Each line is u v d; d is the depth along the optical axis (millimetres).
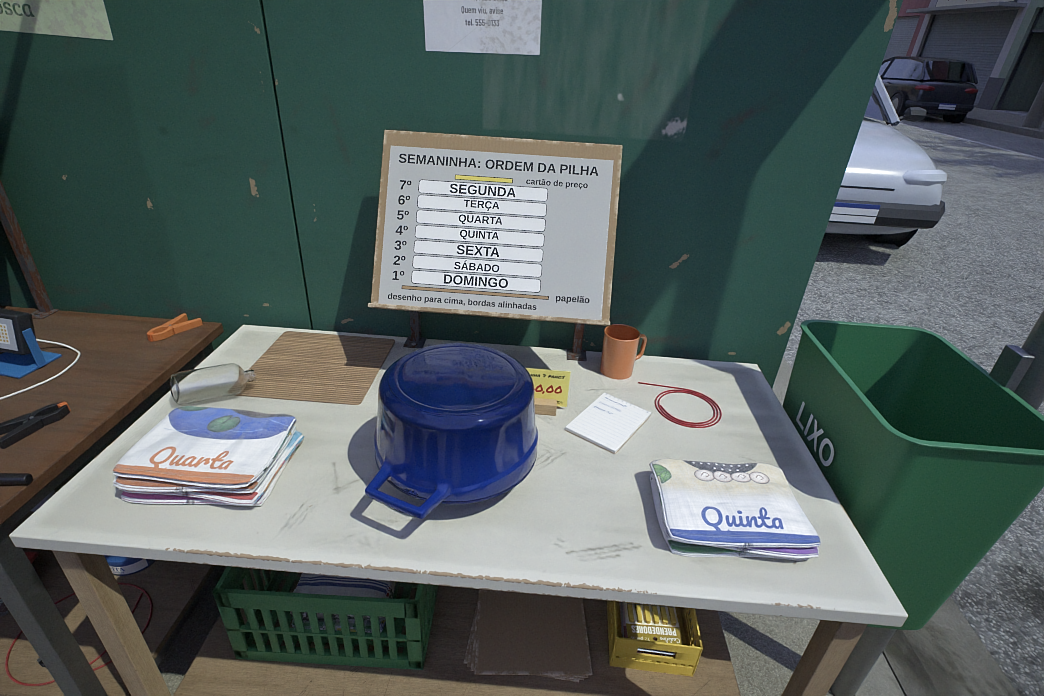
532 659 1179
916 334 1084
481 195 1025
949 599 1619
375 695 1114
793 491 892
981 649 1486
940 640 1503
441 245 1026
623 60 994
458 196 1026
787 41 963
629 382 1153
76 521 765
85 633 1194
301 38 1010
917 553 881
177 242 1227
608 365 1153
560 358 1224
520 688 1141
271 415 901
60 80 1073
